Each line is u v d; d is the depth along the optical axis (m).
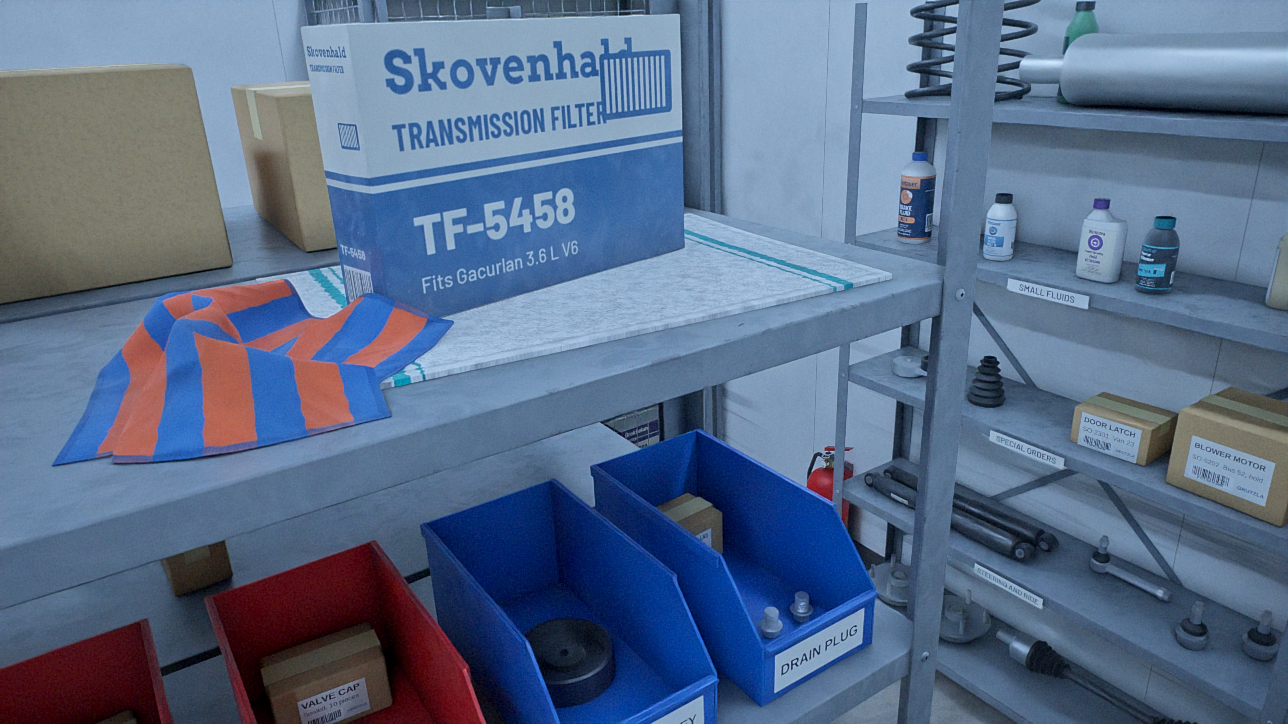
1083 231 1.883
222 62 2.715
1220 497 1.729
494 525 0.865
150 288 0.753
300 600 0.770
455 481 1.155
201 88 2.702
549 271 0.688
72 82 0.705
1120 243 1.839
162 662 0.838
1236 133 1.525
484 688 0.777
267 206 0.980
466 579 0.734
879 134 2.548
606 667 0.767
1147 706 2.248
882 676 0.800
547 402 0.505
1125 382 2.105
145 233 0.764
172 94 0.746
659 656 0.778
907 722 0.844
